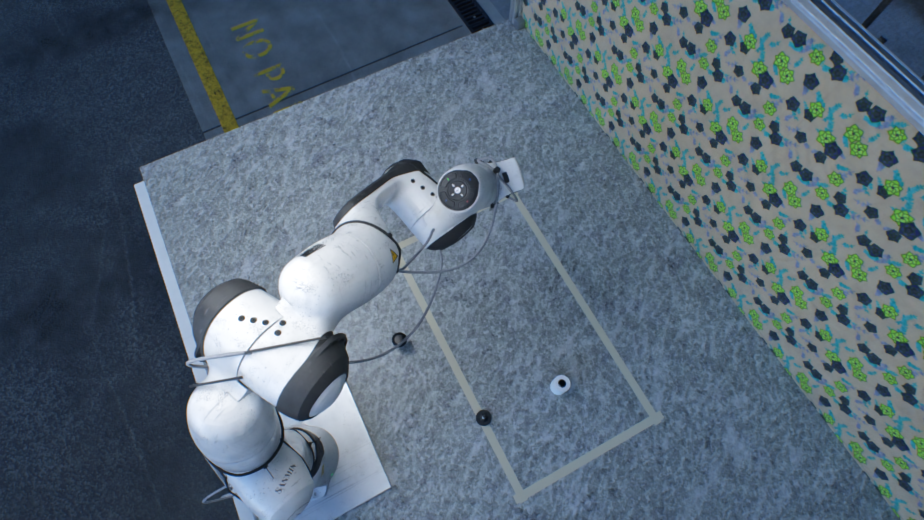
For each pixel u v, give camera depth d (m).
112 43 2.909
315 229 1.429
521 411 1.237
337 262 0.653
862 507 1.151
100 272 2.373
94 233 2.450
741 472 1.181
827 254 1.005
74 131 2.679
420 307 1.340
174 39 2.917
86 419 2.122
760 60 0.950
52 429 2.108
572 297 1.347
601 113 1.516
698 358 1.282
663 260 1.384
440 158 1.515
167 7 3.013
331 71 2.817
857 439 1.152
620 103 1.408
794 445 1.202
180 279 1.376
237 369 0.625
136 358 2.218
